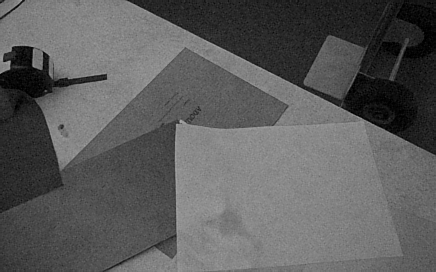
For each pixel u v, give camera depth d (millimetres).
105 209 558
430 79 1823
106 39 724
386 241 545
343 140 625
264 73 690
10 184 580
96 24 741
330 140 625
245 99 658
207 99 657
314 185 587
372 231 552
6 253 530
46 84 630
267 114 644
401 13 1704
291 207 569
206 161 592
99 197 566
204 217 549
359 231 552
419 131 1686
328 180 591
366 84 1528
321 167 601
